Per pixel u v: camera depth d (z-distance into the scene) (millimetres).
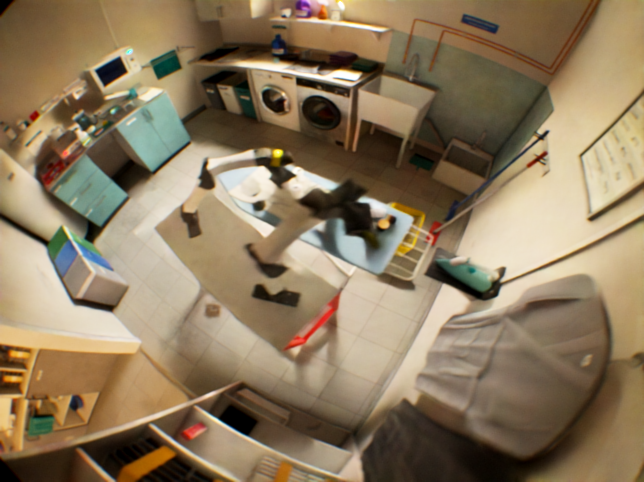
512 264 968
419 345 1473
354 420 1383
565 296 442
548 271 688
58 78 731
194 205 950
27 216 869
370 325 1745
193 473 356
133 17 947
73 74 854
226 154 2387
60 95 864
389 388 1405
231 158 835
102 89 1149
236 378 1428
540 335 460
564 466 192
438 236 2146
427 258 2052
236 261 1026
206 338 1534
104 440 233
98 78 1034
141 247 1780
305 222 556
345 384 1515
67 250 1152
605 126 597
